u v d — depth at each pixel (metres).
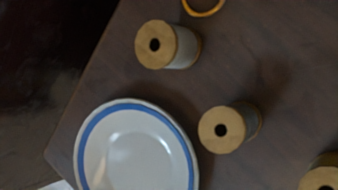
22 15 0.272
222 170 0.255
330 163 0.192
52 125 0.419
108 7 0.339
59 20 0.304
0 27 0.265
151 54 0.215
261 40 0.221
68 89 0.389
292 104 0.221
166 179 0.274
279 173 0.236
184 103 0.256
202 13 0.232
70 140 0.319
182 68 0.246
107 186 0.303
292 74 0.217
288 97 0.222
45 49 0.317
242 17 0.223
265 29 0.218
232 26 0.227
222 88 0.240
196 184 0.250
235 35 0.228
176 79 0.255
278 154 0.233
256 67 0.226
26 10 0.271
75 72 0.376
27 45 0.298
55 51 0.329
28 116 0.371
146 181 0.284
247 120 0.208
